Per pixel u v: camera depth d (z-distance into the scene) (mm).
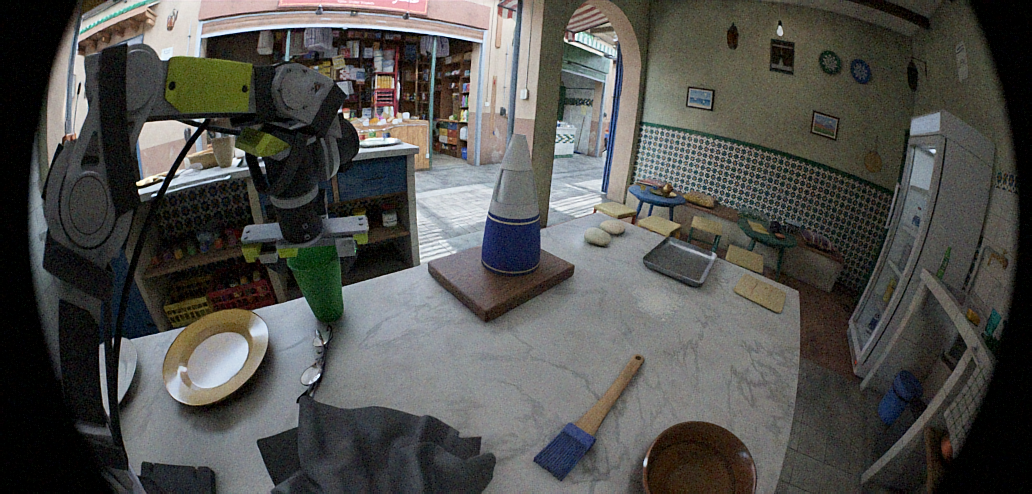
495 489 186
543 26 2166
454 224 2890
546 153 2677
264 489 113
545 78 2375
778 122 2359
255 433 163
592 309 460
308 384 234
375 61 4922
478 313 417
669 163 3526
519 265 490
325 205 273
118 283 420
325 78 221
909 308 563
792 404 231
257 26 2333
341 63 5175
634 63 3412
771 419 222
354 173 1363
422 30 4074
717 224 2411
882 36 999
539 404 285
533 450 229
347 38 5080
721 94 2804
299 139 209
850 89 1569
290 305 370
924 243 521
